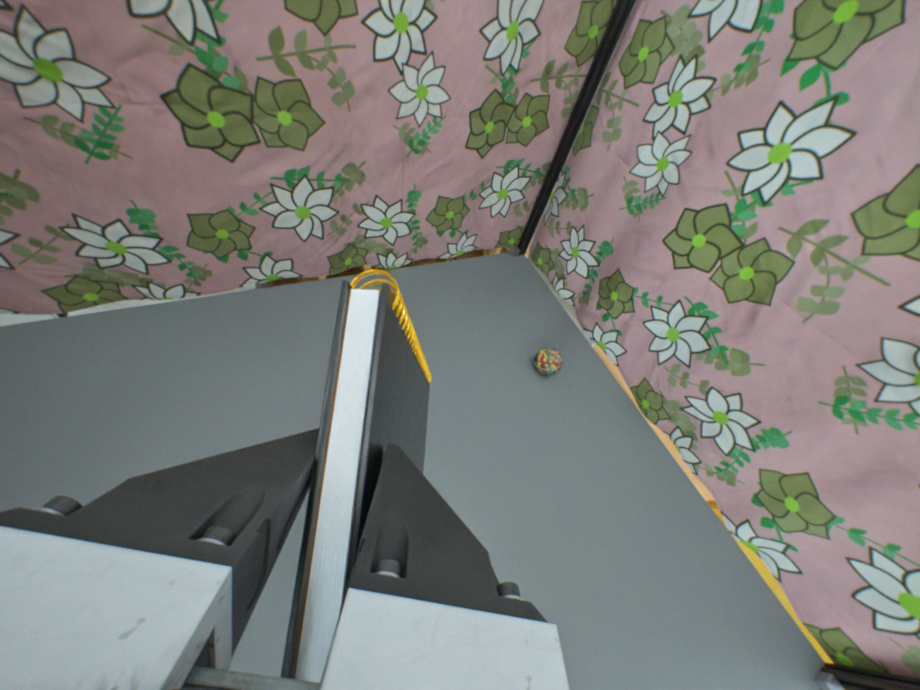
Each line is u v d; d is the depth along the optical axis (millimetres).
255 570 77
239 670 368
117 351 539
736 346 499
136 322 573
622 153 600
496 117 602
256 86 431
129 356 538
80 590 50
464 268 821
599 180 657
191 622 51
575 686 417
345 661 53
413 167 609
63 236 482
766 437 500
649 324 638
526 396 645
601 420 648
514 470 558
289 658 90
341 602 97
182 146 452
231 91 430
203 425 502
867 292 374
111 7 342
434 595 67
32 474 429
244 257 615
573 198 718
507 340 716
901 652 420
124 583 53
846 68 354
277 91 441
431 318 709
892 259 352
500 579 466
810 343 430
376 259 748
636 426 657
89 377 508
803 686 465
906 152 334
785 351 454
